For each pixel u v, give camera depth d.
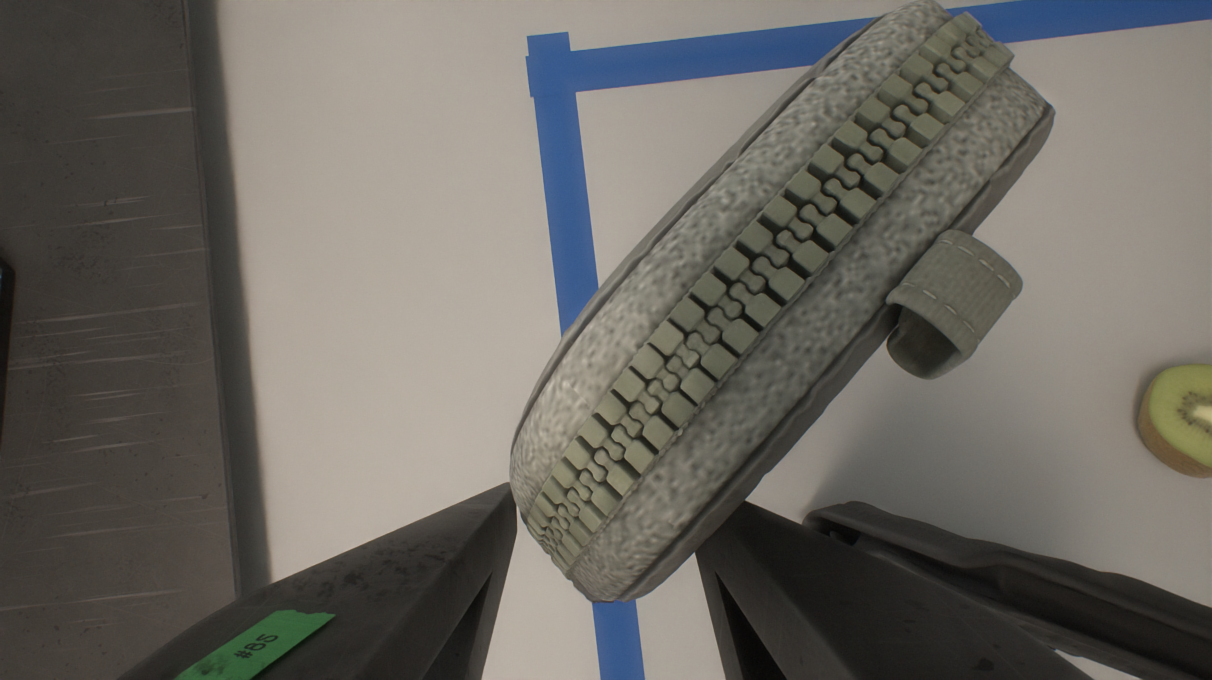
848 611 0.087
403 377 0.415
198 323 0.378
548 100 0.425
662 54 0.428
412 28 0.427
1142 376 0.423
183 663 0.074
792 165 0.090
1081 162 0.430
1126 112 0.432
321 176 0.421
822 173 0.088
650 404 0.086
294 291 0.416
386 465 0.412
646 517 0.091
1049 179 0.429
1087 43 0.434
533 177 0.423
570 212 0.422
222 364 0.413
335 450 0.412
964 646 0.078
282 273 0.417
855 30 0.431
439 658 0.115
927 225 0.088
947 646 0.078
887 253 0.086
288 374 0.414
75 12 0.386
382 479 0.411
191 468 0.374
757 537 0.111
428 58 0.426
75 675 0.367
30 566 0.370
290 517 0.409
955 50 0.098
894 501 0.416
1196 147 0.431
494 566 0.128
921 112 0.092
